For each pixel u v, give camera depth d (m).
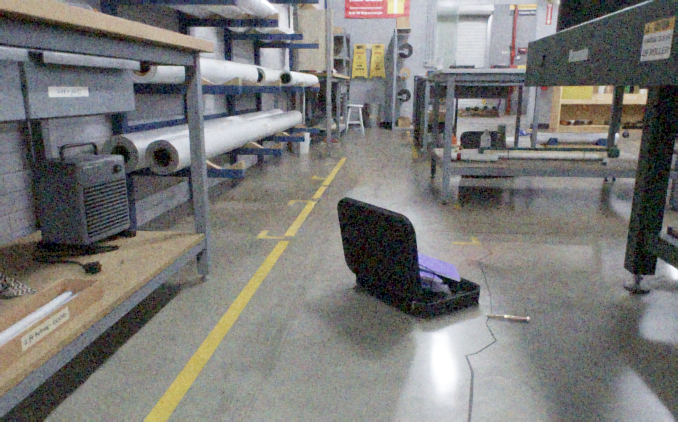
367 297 1.906
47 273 1.561
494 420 1.212
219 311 1.781
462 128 9.999
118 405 1.261
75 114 1.171
